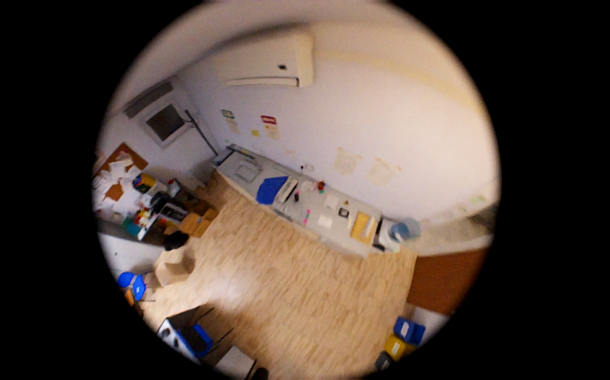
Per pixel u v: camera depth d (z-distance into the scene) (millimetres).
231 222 2212
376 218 1245
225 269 1731
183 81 1296
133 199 1320
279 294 1528
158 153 1563
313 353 966
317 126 933
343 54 424
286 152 1462
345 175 1201
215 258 1829
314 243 1952
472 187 426
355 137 819
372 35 305
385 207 1192
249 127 1453
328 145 1029
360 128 742
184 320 1005
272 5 163
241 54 509
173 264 1491
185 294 1401
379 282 1482
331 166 1219
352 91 583
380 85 471
